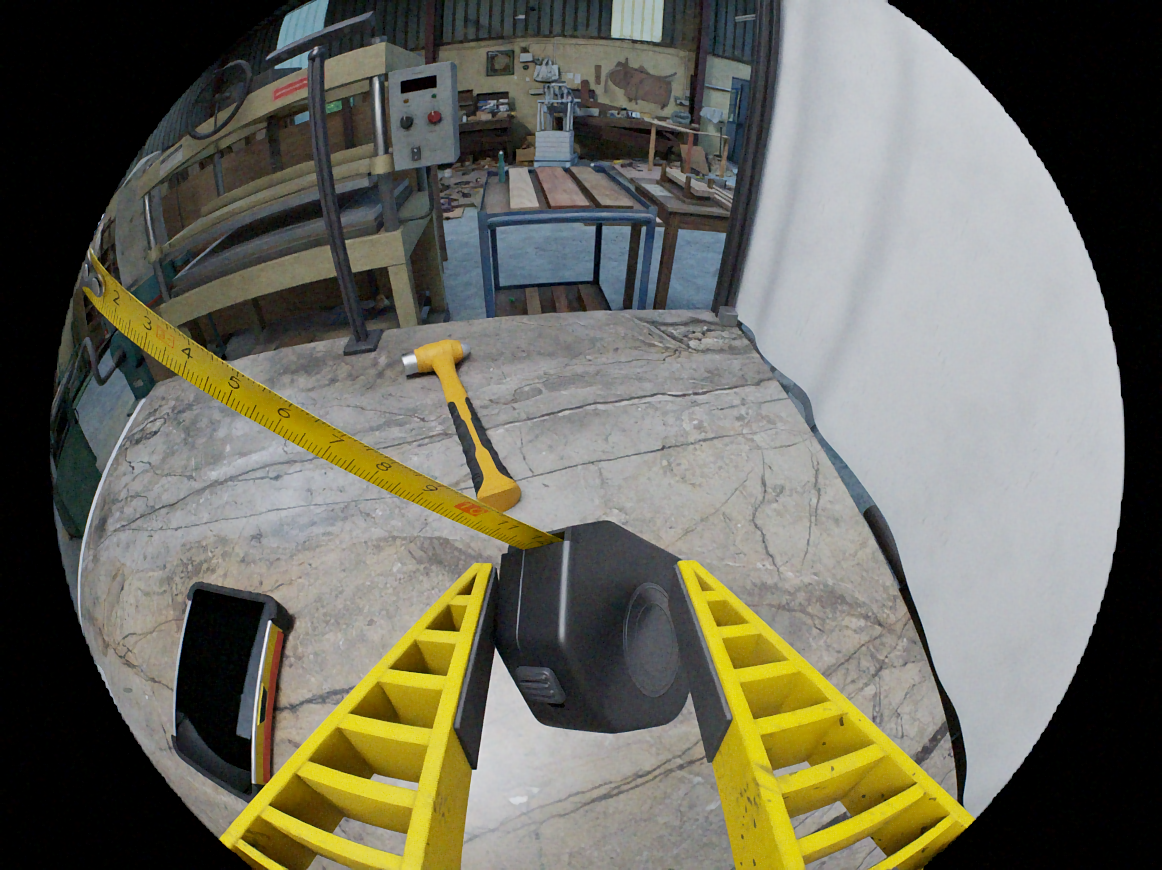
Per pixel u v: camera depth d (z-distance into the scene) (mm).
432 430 521
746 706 57
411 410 545
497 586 98
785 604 374
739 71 5456
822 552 414
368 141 1551
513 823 233
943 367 328
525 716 300
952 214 254
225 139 1008
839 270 473
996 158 159
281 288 1187
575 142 6439
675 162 6319
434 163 1039
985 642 239
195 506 405
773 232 596
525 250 2907
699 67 5284
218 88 2844
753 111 468
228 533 387
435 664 75
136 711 166
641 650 93
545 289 2119
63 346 1183
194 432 500
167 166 604
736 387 605
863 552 412
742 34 4833
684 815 240
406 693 62
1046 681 133
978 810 110
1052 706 92
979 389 285
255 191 1109
